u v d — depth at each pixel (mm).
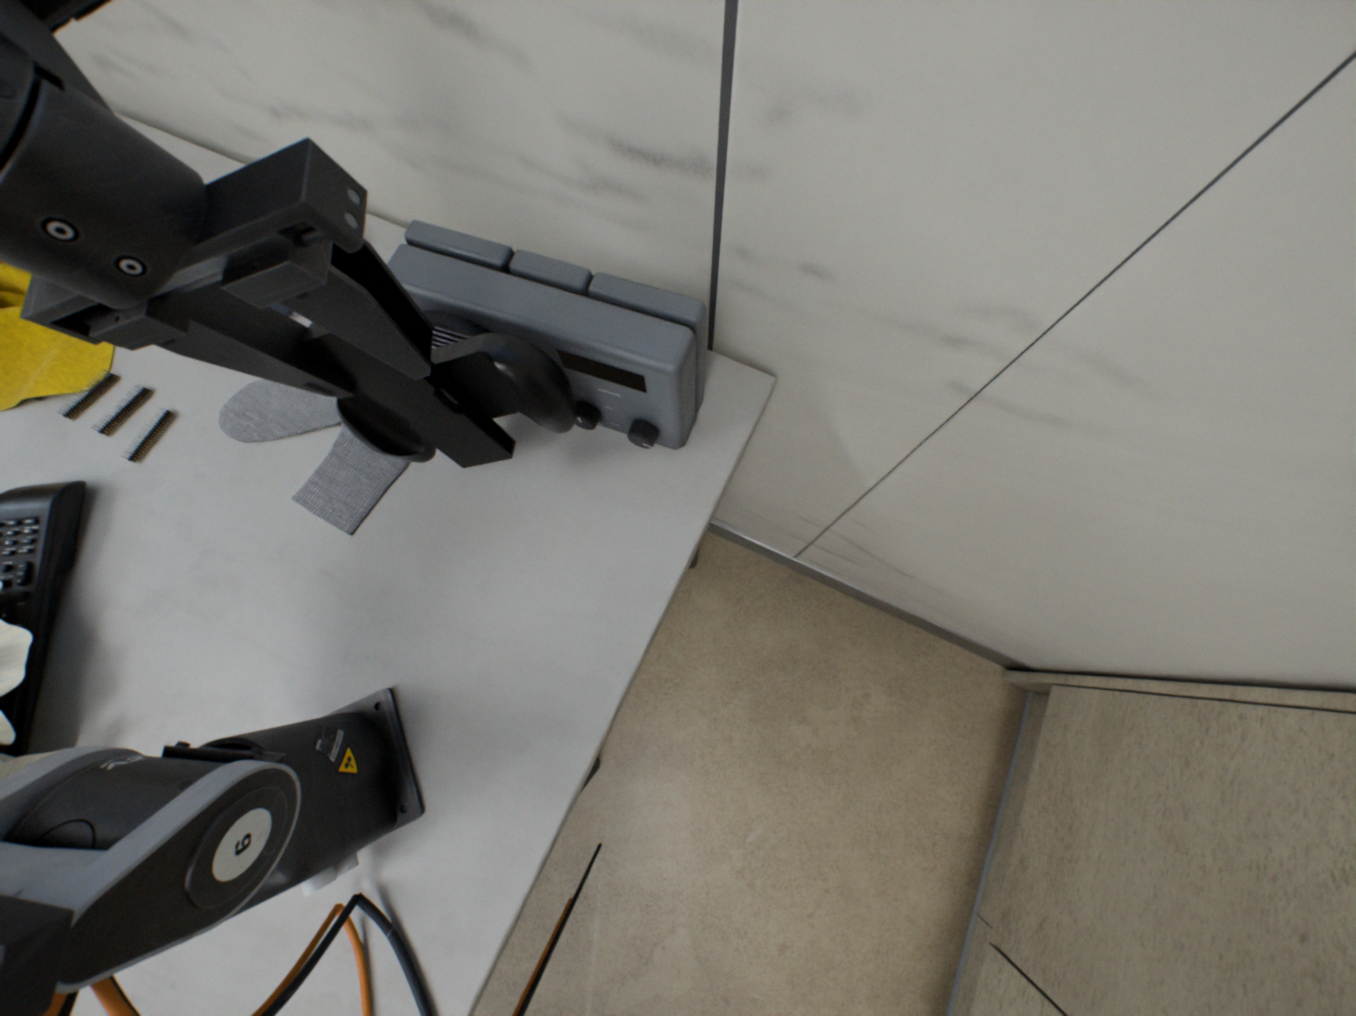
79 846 180
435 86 335
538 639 347
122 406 409
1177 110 186
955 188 246
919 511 576
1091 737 749
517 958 894
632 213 358
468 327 299
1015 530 516
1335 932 427
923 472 495
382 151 424
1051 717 844
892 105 226
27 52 129
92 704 338
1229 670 584
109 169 137
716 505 383
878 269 308
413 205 478
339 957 293
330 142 446
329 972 291
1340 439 271
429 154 400
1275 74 168
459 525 373
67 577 366
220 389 412
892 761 981
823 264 323
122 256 146
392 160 429
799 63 228
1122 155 205
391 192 475
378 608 355
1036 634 772
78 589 363
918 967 880
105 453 396
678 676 1036
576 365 305
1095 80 189
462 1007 285
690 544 366
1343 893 432
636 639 346
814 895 915
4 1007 134
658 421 343
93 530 377
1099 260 246
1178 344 265
